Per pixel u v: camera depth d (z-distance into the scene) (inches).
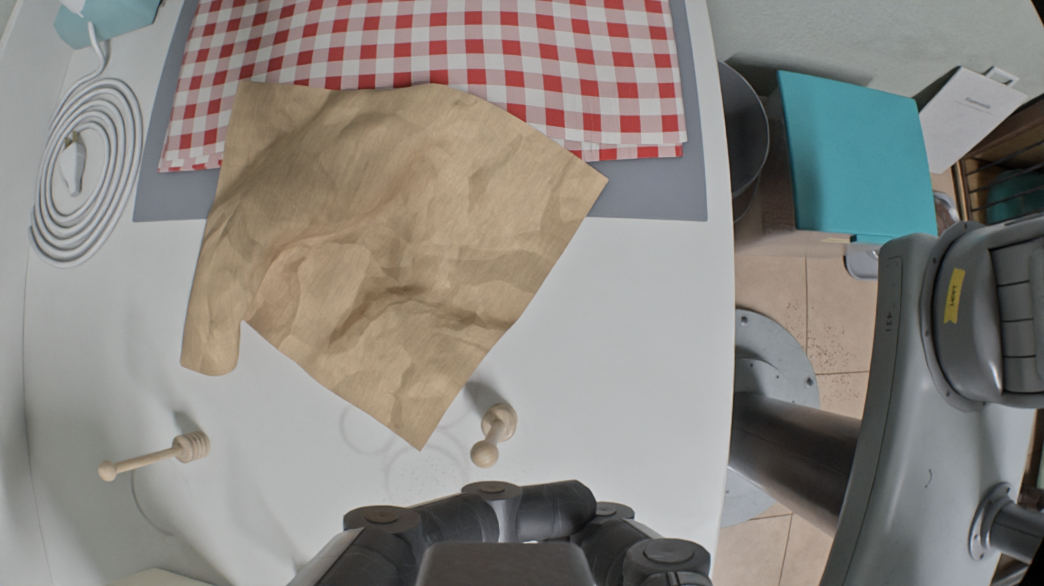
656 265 12.75
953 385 13.15
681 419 12.34
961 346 12.09
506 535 4.84
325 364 12.60
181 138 13.52
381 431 12.77
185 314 13.44
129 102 14.41
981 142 39.89
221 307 11.54
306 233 11.96
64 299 13.86
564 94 12.83
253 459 12.90
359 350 12.43
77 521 13.06
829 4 28.88
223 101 13.49
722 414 12.27
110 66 14.71
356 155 11.64
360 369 12.40
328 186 11.57
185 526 12.82
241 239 11.36
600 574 4.53
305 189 11.31
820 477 21.84
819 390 46.08
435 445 12.66
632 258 12.81
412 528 4.00
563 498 5.12
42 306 13.93
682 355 12.50
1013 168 43.88
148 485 13.02
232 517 12.77
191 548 12.74
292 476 12.79
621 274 12.79
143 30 14.74
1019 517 10.64
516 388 12.68
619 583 4.25
